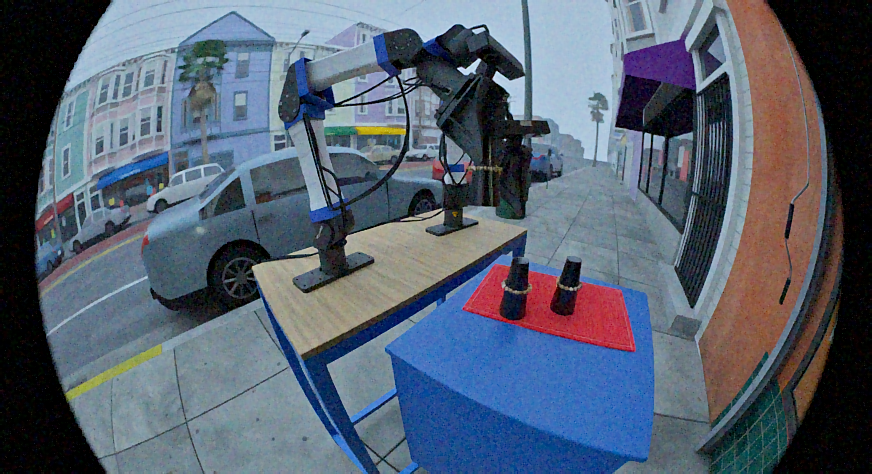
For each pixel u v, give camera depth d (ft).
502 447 0.919
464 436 1.067
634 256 9.735
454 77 1.088
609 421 0.667
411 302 1.581
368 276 1.790
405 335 1.230
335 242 1.714
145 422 1.459
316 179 1.508
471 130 1.095
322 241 1.598
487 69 1.009
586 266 8.975
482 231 2.724
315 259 2.028
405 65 1.275
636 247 10.764
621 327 1.166
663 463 1.826
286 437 2.884
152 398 2.117
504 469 0.976
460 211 2.704
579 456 0.666
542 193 23.604
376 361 4.909
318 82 1.277
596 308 1.363
